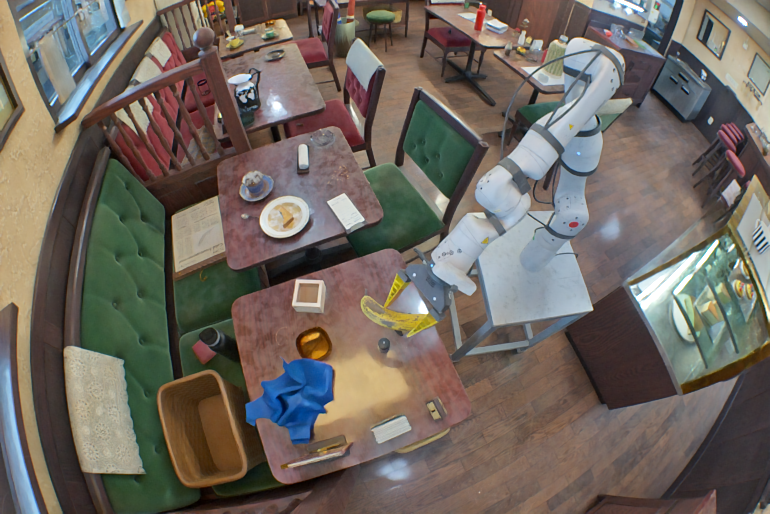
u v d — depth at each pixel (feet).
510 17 10.005
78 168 2.655
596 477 3.662
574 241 6.131
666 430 3.881
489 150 7.476
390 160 7.144
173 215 4.500
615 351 3.797
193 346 3.399
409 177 5.360
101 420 1.704
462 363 4.838
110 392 1.979
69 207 2.398
